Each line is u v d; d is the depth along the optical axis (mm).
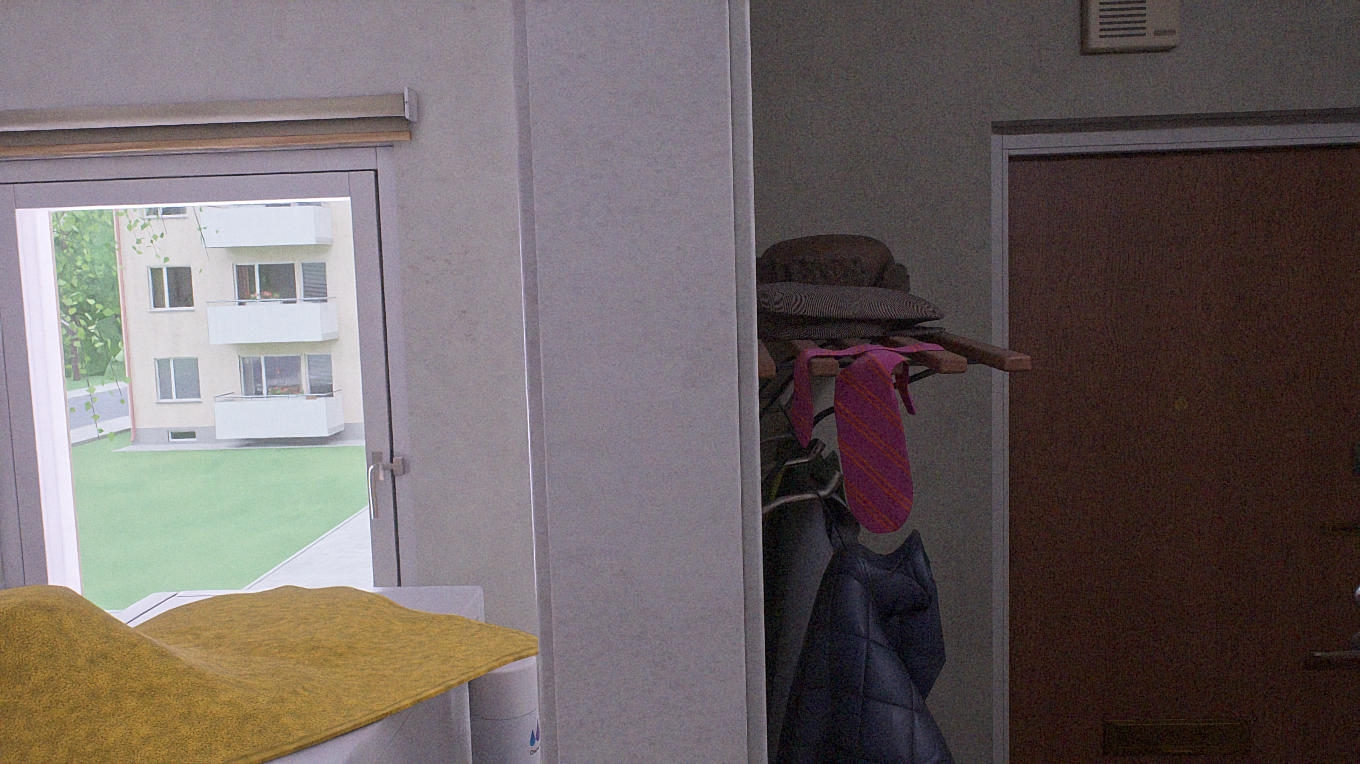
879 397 1074
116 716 757
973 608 2242
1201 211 2284
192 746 747
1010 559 2376
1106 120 2192
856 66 2146
